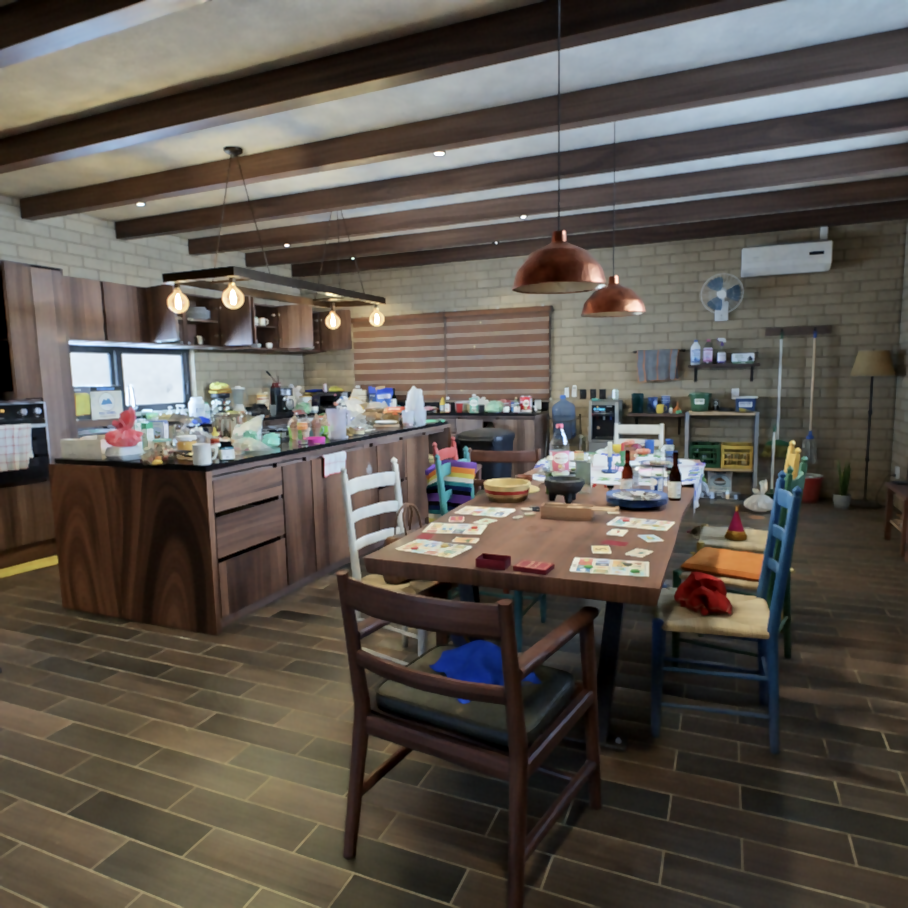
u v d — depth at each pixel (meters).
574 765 2.244
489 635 1.506
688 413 6.734
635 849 1.844
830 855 1.806
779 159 4.766
